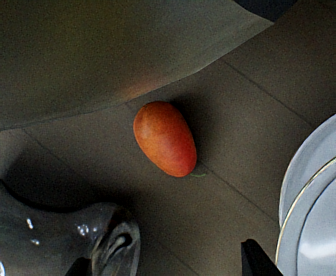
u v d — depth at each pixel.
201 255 0.212
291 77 0.197
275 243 0.203
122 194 0.220
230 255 0.209
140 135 0.186
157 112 0.187
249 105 0.202
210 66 0.205
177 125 0.188
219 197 0.208
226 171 0.207
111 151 0.220
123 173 0.219
